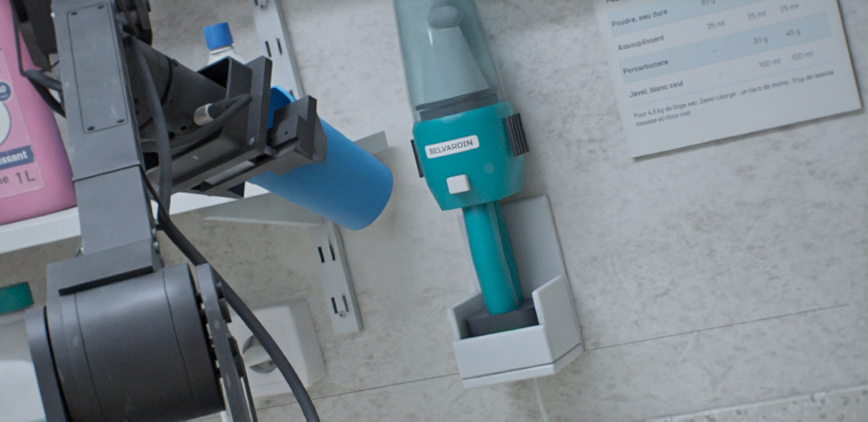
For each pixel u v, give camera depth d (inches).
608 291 76.68
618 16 74.57
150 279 36.61
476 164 73.96
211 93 53.47
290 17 79.44
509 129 74.34
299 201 56.12
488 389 79.08
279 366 41.09
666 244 75.57
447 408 79.84
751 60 73.10
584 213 76.50
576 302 77.20
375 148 77.10
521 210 76.95
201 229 82.39
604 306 76.83
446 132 73.96
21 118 77.10
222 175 54.08
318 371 80.92
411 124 78.39
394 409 80.66
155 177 54.41
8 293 79.16
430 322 79.48
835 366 74.07
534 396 78.45
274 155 53.15
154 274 36.77
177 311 36.03
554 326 74.86
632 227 75.93
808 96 72.58
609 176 75.92
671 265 75.64
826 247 73.46
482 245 74.76
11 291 79.19
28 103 77.21
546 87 76.21
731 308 75.09
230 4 80.27
